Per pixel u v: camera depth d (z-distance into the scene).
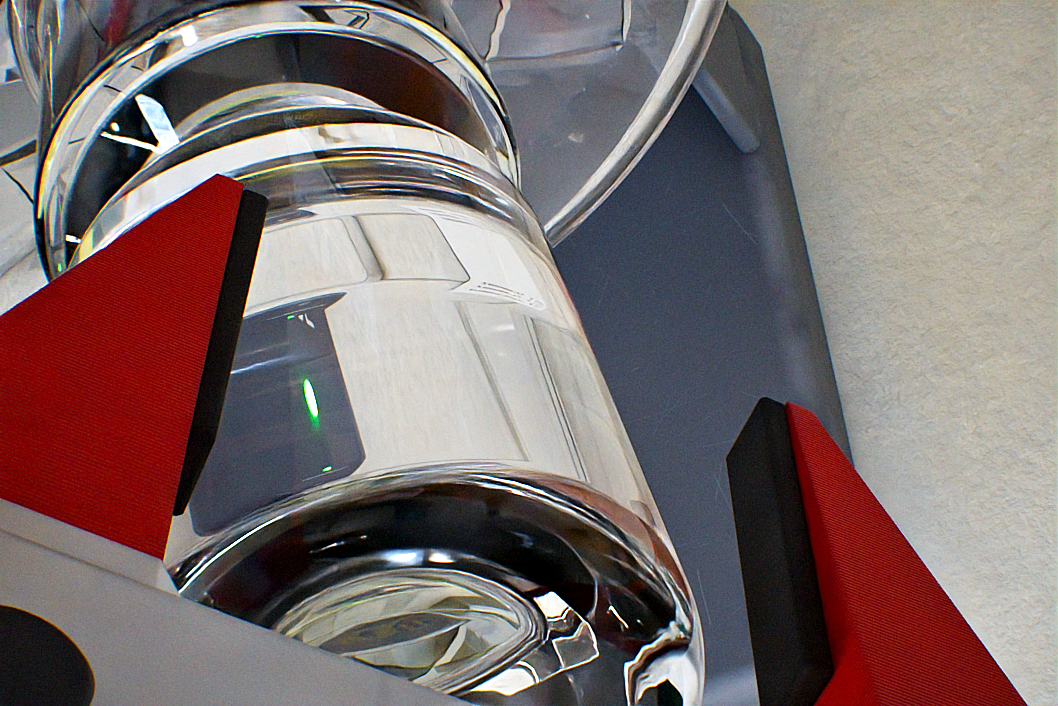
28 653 0.078
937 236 0.492
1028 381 0.464
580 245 0.505
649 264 0.493
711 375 0.471
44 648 0.079
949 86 0.511
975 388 0.469
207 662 0.085
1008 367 0.467
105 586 0.086
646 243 0.496
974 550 0.450
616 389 0.480
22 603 0.083
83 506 0.113
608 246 0.501
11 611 0.080
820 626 0.142
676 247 0.492
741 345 0.471
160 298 0.137
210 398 0.134
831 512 0.152
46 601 0.084
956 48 0.515
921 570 0.150
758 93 0.510
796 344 0.466
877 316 0.489
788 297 0.473
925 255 0.491
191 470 0.132
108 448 0.119
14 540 0.086
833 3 0.539
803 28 0.540
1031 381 0.463
